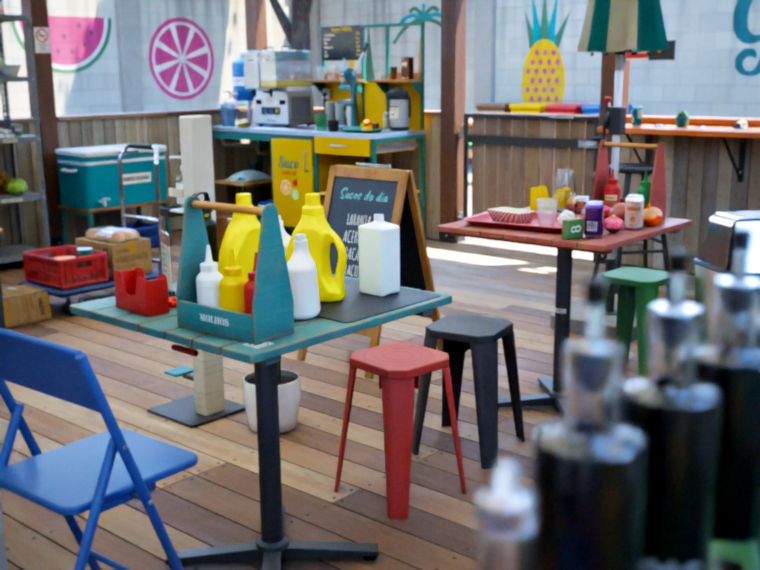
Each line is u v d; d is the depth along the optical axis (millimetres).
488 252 7064
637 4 4481
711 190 6043
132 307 2378
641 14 4591
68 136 7281
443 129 7324
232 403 3883
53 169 7214
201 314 2177
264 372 2506
